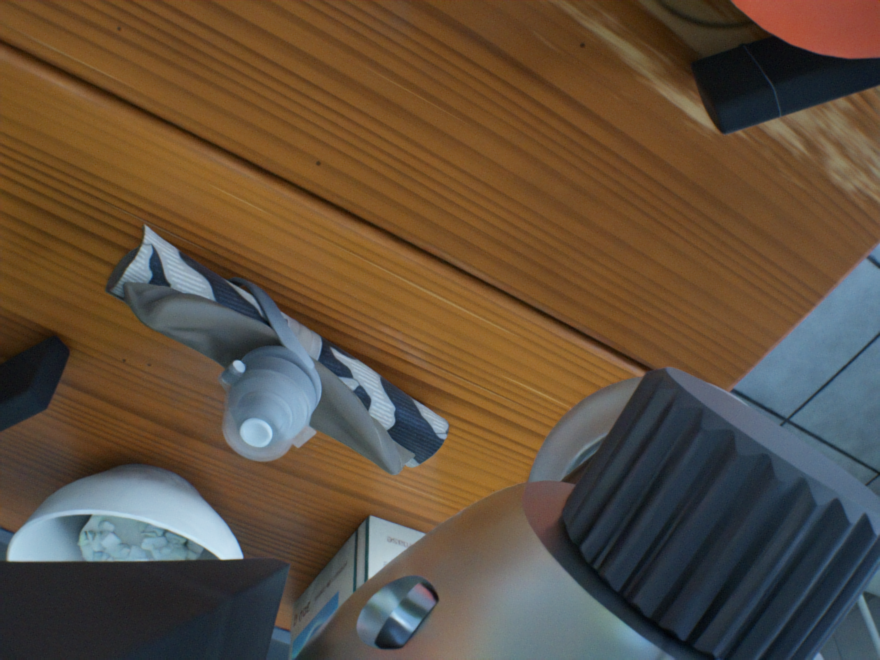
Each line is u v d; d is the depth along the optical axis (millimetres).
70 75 272
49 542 381
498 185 306
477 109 286
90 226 306
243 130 286
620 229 320
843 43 181
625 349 359
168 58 267
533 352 357
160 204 302
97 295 326
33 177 290
